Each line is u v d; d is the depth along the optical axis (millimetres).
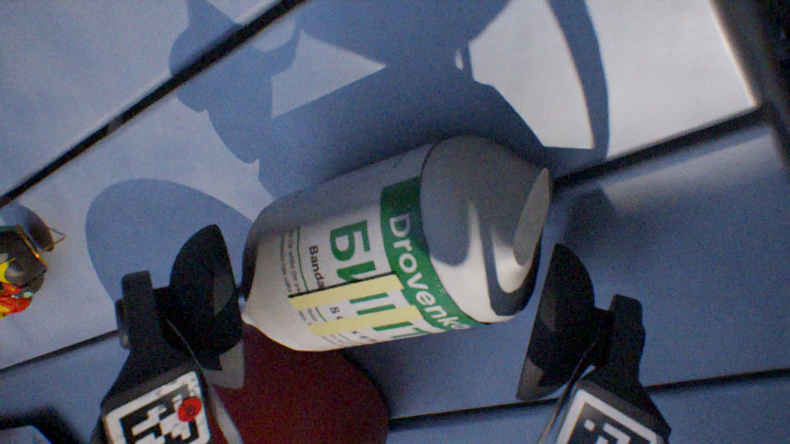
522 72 161
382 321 160
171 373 131
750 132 150
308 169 205
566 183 178
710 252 169
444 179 146
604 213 174
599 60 153
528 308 203
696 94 149
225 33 189
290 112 196
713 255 169
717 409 197
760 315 174
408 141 185
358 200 159
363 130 189
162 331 155
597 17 147
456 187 146
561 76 158
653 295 183
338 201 164
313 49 180
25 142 253
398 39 169
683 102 151
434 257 144
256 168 214
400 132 185
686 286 177
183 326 152
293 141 201
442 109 175
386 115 183
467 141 157
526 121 168
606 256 182
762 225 160
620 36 148
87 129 235
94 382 345
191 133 216
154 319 143
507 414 236
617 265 182
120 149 234
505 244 142
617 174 168
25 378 375
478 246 142
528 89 163
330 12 172
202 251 153
